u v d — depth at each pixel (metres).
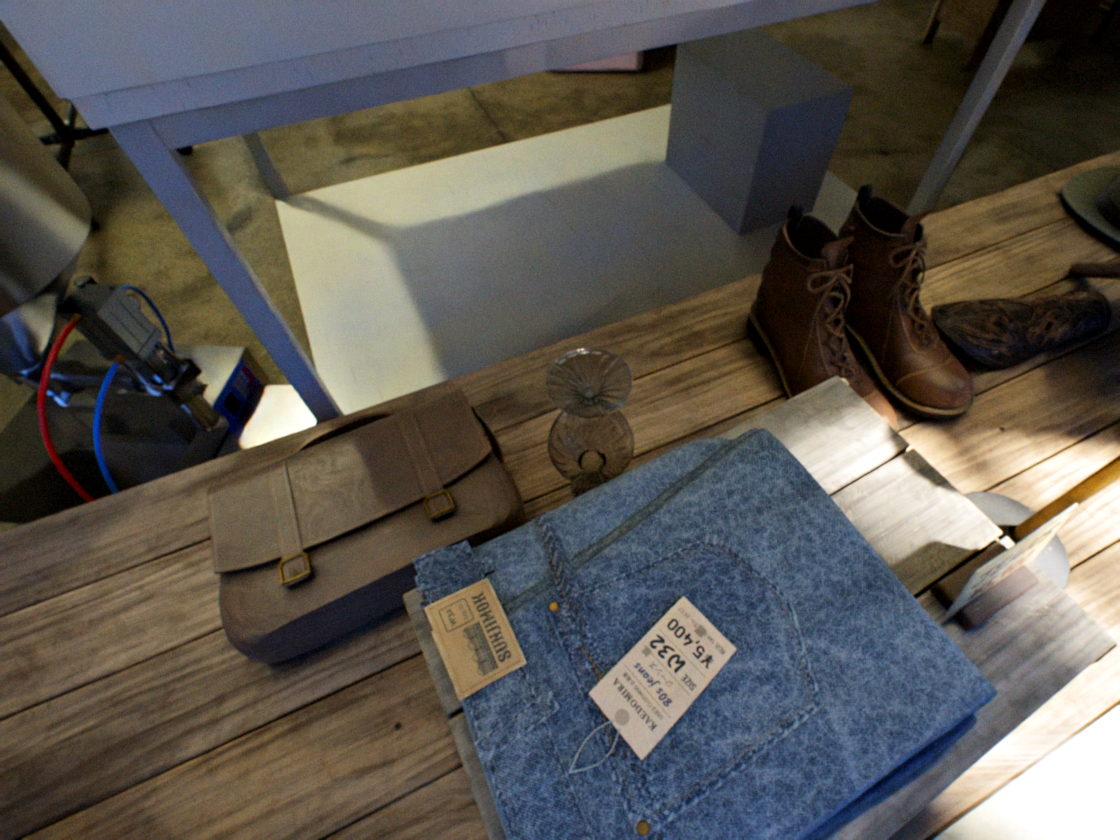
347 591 0.535
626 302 1.225
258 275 1.620
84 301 0.856
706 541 0.382
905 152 2.013
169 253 1.677
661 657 0.336
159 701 0.559
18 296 0.762
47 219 0.788
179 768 0.526
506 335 1.167
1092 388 0.793
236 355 1.266
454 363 1.122
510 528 0.597
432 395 0.784
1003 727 0.370
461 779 0.521
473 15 0.591
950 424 0.756
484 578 0.368
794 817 0.296
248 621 0.520
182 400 1.023
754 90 1.174
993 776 0.522
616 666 0.332
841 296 0.700
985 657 0.396
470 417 0.657
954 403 0.727
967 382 0.722
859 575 0.361
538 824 0.288
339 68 0.579
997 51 1.026
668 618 0.349
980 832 0.506
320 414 0.935
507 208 1.426
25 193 0.758
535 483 0.703
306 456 0.636
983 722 0.372
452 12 0.581
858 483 0.477
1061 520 0.386
